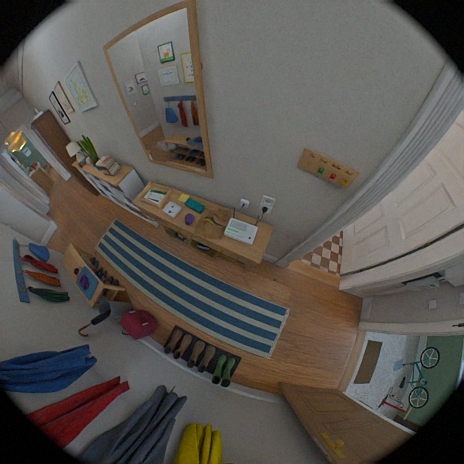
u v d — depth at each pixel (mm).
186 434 254
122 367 601
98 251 1740
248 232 951
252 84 347
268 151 568
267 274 1645
